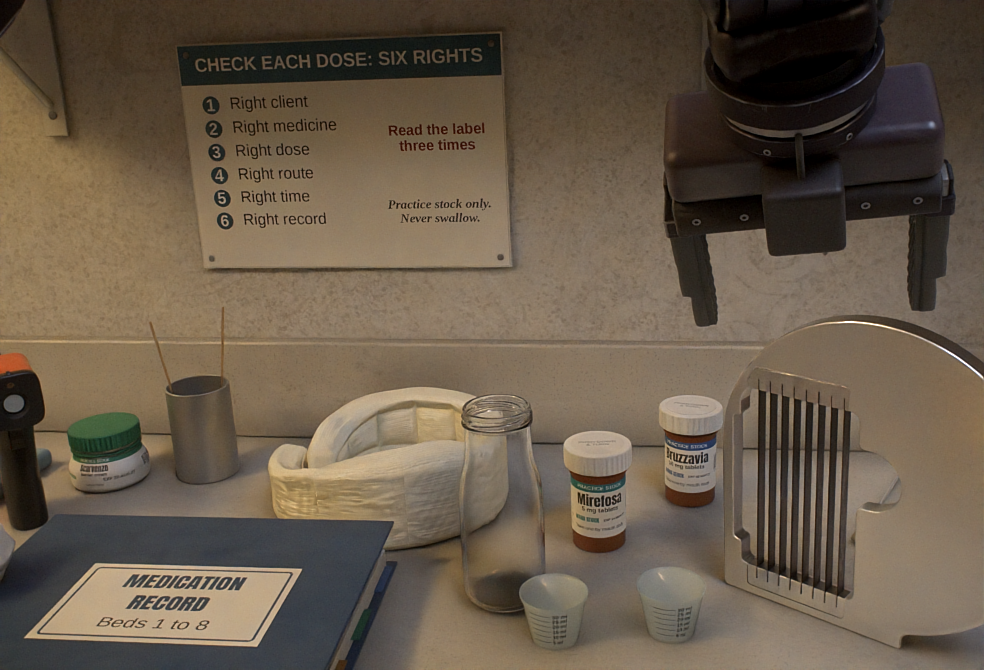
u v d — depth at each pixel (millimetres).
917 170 424
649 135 906
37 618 666
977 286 899
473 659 666
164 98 966
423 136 931
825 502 849
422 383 986
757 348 925
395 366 985
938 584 624
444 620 710
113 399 1045
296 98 939
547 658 663
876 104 422
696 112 452
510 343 964
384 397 933
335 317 1003
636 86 896
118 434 919
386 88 924
